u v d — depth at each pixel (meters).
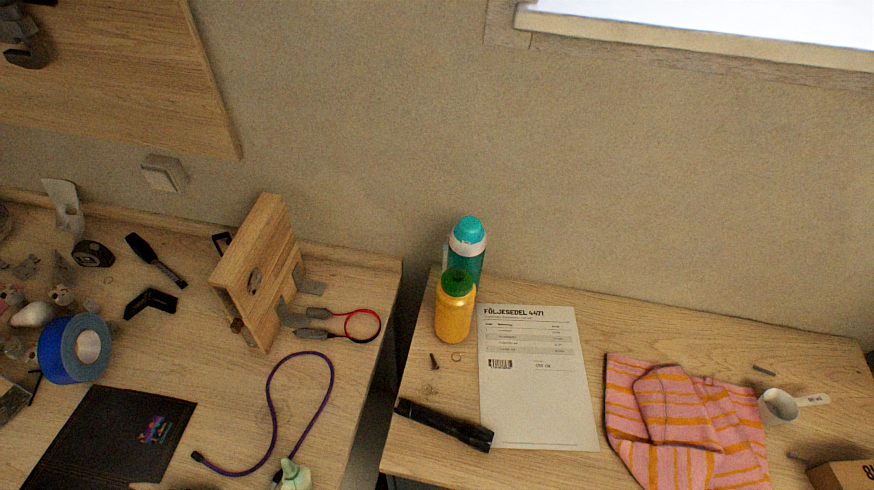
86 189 1.156
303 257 1.154
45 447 0.862
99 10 0.727
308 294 1.087
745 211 0.804
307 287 1.095
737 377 0.926
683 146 0.734
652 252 0.924
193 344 1.000
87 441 0.868
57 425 0.888
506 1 0.620
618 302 1.029
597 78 0.679
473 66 0.704
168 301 1.047
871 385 0.922
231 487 0.829
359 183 0.944
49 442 0.868
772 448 0.841
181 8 0.696
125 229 1.196
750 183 0.760
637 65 0.653
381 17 0.675
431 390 0.889
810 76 0.614
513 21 0.619
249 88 0.820
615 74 0.669
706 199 0.801
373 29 0.692
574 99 0.711
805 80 0.619
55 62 0.825
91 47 0.784
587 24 0.601
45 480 0.825
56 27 0.768
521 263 1.031
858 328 0.969
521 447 0.830
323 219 1.056
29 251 1.144
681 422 0.833
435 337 0.964
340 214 1.030
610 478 0.803
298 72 0.774
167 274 1.100
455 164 0.855
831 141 0.679
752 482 0.776
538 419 0.862
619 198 0.838
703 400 0.868
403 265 1.127
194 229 1.168
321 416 0.911
